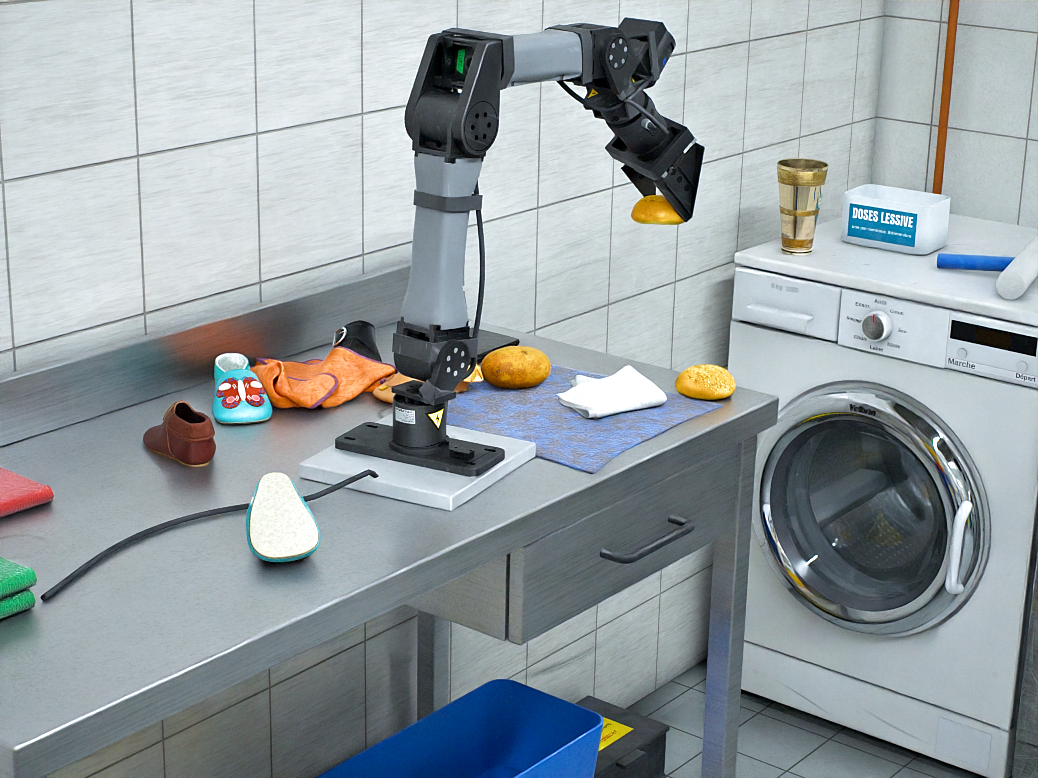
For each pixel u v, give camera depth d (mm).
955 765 3323
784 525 3395
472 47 2089
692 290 3399
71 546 1945
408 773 2619
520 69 2119
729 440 2371
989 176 3684
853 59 3682
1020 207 3659
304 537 1908
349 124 2608
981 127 3670
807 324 3290
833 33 3599
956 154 3716
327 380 2374
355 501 2078
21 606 1785
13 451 2201
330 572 1898
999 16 3594
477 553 2002
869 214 3388
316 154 2569
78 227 2276
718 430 2344
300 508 1939
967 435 3152
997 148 3660
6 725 1590
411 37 2669
